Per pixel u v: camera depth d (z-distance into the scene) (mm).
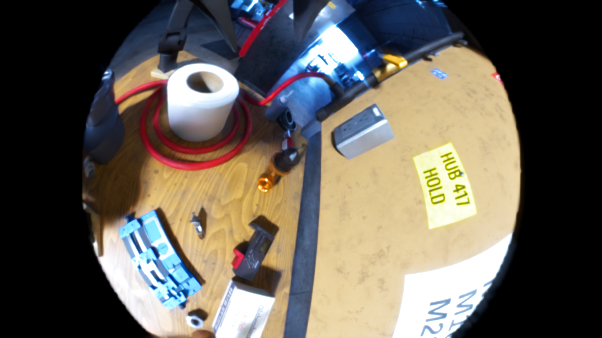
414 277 78
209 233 182
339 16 601
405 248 109
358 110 303
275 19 680
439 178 106
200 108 149
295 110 2245
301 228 1392
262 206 283
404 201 140
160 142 153
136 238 69
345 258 167
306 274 1174
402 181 154
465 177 71
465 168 73
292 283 1021
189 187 184
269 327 147
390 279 101
